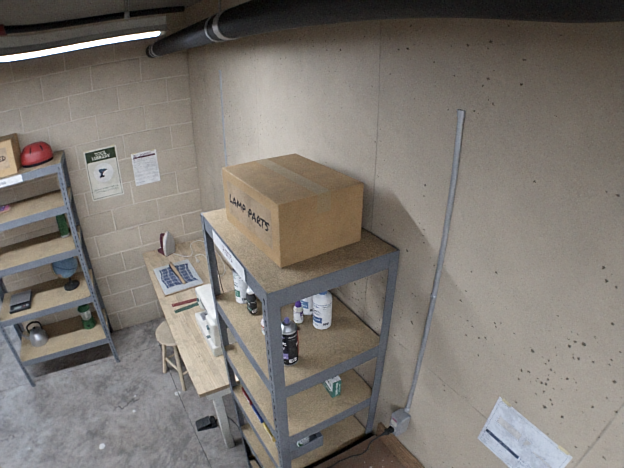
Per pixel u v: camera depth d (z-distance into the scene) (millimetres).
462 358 1085
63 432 2406
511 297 885
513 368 915
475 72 808
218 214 1471
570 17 337
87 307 3025
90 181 2865
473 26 765
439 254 1071
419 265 1169
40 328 2855
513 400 928
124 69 2641
